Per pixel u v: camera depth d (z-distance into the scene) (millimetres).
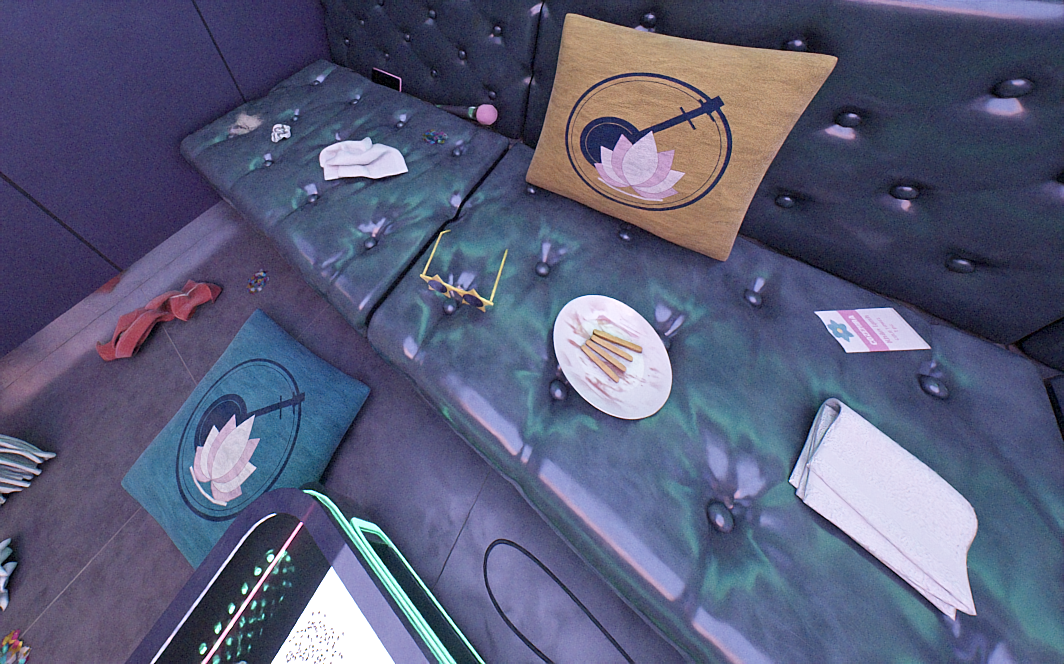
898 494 456
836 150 631
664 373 579
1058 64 458
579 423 557
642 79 667
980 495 462
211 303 1198
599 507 487
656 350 605
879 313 623
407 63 1255
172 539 741
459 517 780
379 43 1306
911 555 420
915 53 523
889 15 523
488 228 824
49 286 1064
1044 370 591
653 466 511
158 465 807
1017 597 407
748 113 597
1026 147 500
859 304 637
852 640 395
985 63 490
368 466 856
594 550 471
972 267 599
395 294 732
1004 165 520
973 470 479
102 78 994
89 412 997
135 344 1067
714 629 413
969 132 526
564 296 699
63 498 867
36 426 984
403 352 660
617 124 701
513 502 789
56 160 978
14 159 913
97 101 1003
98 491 871
